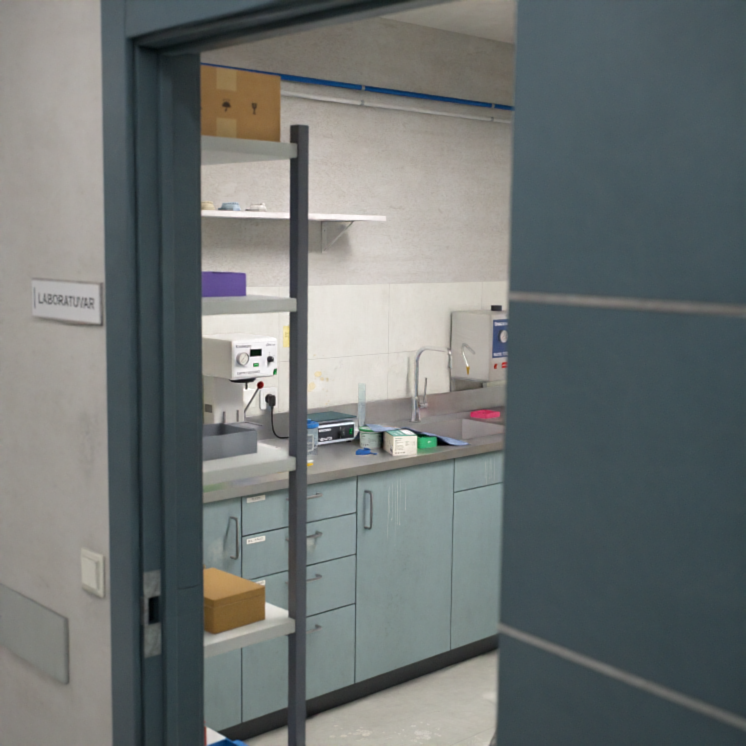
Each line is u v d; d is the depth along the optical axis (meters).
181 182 1.990
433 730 3.856
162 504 2.024
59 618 2.250
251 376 3.992
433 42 4.820
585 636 1.175
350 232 4.600
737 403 1.011
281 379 4.427
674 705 1.089
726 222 1.008
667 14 1.044
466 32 4.911
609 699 1.154
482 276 5.182
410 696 4.141
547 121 1.171
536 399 1.209
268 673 3.717
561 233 1.166
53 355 2.212
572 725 1.198
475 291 5.159
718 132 1.009
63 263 2.154
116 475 2.027
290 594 2.430
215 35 1.804
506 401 1.246
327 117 4.458
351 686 4.080
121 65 1.913
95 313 2.064
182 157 1.986
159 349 1.992
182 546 2.067
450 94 4.922
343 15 1.576
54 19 2.111
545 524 1.211
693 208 1.035
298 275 2.334
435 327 5.000
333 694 4.022
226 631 2.348
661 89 1.055
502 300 5.295
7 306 2.349
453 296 5.061
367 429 4.197
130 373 1.969
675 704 1.088
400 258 4.810
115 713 2.094
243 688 3.651
